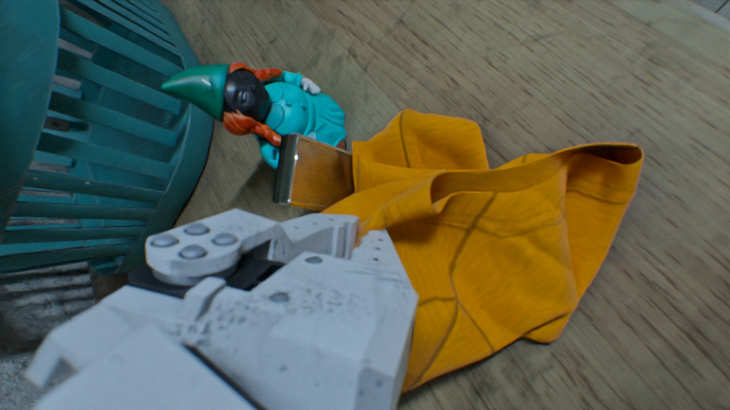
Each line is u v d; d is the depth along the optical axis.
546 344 0.200
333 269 0.106
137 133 0.366
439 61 0.257
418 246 0.183
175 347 0.060
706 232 0.168
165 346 0.059
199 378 0.059
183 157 0.387
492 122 0.231
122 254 0.435
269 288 0.094
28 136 0.285
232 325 0.086
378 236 0.155
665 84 0.183
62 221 0.611
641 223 0.182
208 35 0.441
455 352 0.181
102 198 0.563
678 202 0.175
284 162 0.234
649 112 0.185
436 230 0.183
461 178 0.169
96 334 0.055
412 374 0.183
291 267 0.105
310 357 0.076
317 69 0.327
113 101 0.579
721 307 0.163
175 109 0.400
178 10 0.493
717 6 0.806
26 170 0.298
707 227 0.168
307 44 0.338
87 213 0.359
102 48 0.574
